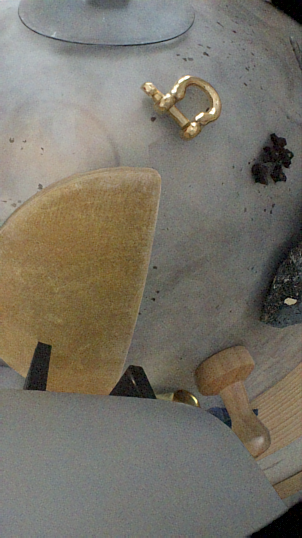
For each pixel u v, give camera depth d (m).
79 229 0.053
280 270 0.088
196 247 0.086
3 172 0.070
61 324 0.069
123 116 0.060
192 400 0.142
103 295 0.062
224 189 0.072
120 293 0.062
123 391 0.052
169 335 0.117
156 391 0.163
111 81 0.052
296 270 0.076
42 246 0.056
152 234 0.053
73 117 0.060
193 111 0.056
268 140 0.057
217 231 0.082
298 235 0.080
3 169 0.069
